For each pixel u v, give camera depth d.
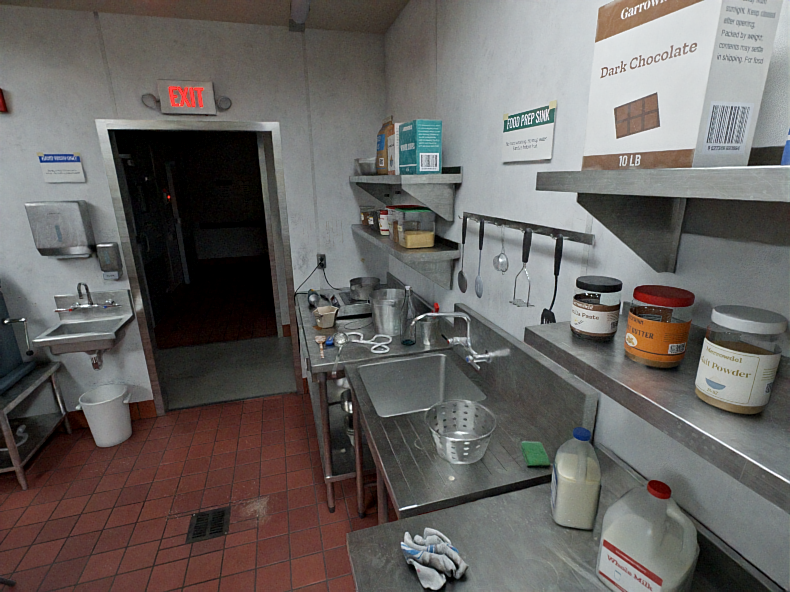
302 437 2.911
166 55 2.607
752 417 0.613
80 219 2.599
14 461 2.398
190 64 2.654
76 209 2.578
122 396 2.840
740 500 0.843
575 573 0.916
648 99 0.710
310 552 2.018
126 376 3.062
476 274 1.889
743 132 0.670
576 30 1.153
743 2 0.602
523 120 1.413
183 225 7.159
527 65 1.381
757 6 0.612
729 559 0.843
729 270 0.821
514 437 1.392
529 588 0.885
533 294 1.472
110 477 2.555
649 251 0.908
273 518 2.224
